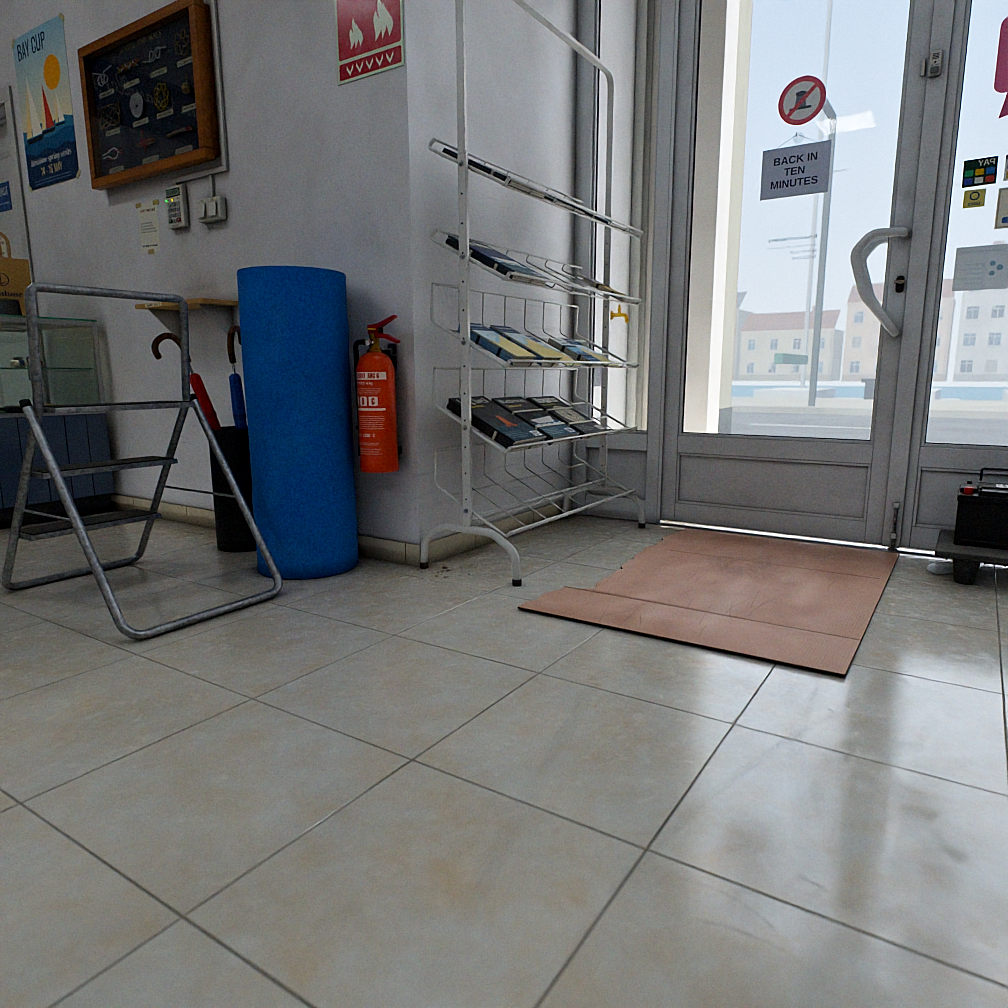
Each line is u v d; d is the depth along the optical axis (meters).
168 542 2.951
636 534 3.064
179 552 2.784
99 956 0.853
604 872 0.993
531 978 0.819
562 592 2.234
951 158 2.475
